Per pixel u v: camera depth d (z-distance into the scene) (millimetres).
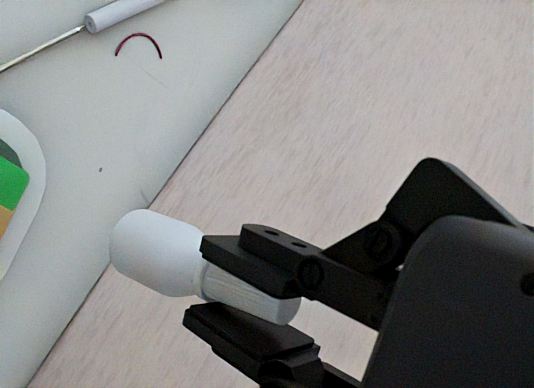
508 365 92
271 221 354
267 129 411
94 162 358
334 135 377
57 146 330
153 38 370
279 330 170
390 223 129
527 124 309
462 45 376
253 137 412
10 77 290
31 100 306
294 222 345
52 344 363
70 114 332
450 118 340
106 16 317
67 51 317
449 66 369
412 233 129
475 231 104
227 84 445
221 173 403
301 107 410
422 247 111
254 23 451
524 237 98
